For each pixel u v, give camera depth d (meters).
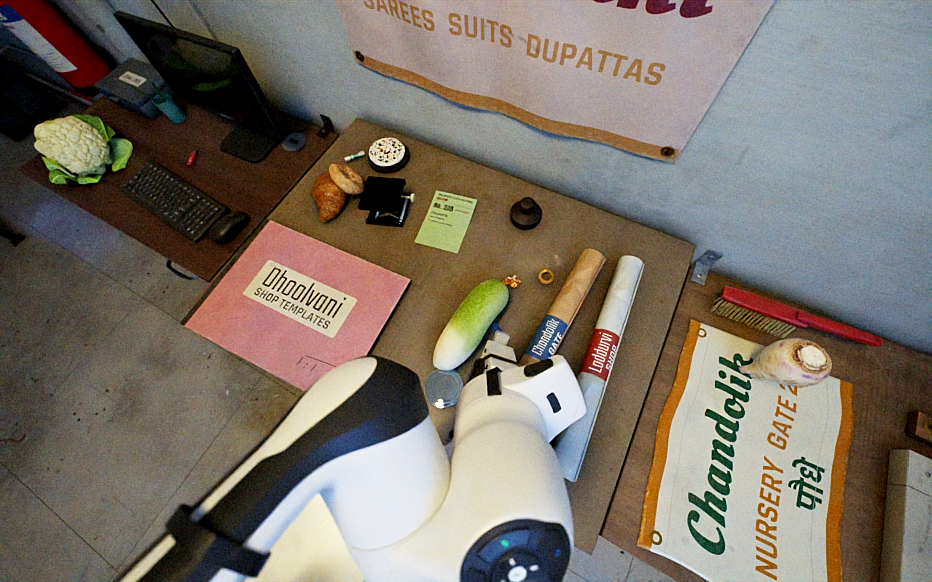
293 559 0.728
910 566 0.588
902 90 0.453
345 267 0.806
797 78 0.493
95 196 1.105
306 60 0.961
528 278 0.790
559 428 0.359
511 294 0.777
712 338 0.792
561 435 0.624
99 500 1.436
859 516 0.648
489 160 0.936
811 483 0.672
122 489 1.448
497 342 0.483
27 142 2.328
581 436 0.613
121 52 1.290
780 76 0.500
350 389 0.250
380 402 0.245
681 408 0.736
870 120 0.492
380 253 0.837
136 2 1.127
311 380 0.705
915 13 0.397
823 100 0.499
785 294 0.824
